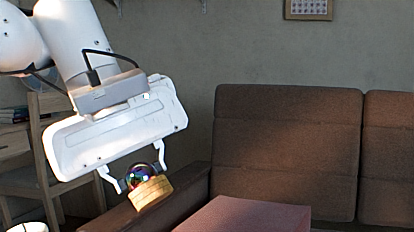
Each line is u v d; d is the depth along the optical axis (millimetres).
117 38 1849
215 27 1759
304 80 1793
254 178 1408
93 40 402
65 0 375
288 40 1734
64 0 374
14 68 362
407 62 1687
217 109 1403
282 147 1381
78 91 360
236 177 1418
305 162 1375
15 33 324
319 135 1358
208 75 1853
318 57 1743
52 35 380
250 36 1752
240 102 1386
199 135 1978
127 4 1775
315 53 1738
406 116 1307
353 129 1340
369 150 1339
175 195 1217
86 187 2156
